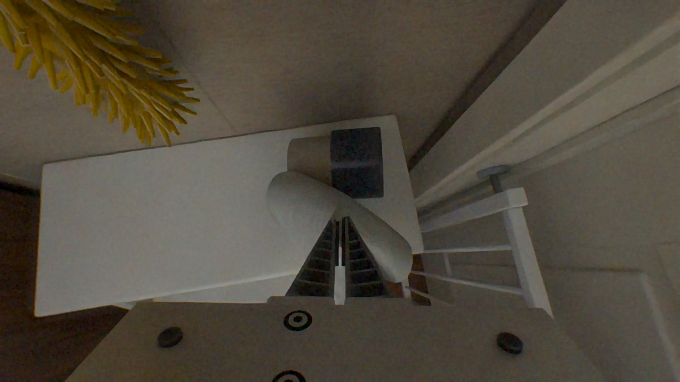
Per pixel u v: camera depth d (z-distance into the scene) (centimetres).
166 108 21.4
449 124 47.0
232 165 40.5
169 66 26.4
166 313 9.6
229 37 24.2
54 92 27.2
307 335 8.8
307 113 38.8
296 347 8.4
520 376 7.7
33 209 47.1
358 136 33.6
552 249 45.5
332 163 32.9
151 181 39.8
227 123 38.0
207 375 7.6
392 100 39.1
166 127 22.2
